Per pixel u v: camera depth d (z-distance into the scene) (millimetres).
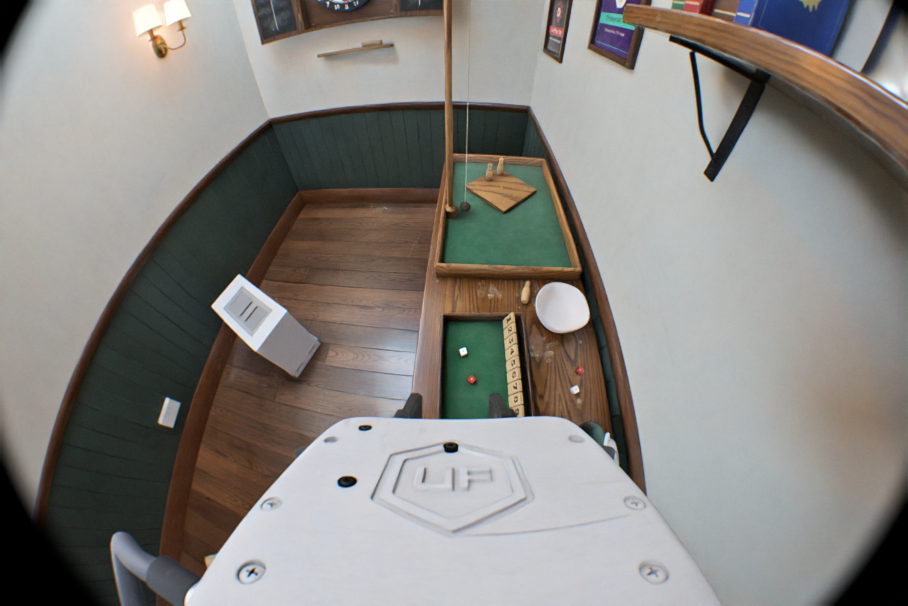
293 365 1233
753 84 195
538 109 1389
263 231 1722
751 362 224
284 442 1054
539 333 688
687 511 244
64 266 349
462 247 855
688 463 286
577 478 51
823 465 81
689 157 360
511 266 761
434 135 1791
